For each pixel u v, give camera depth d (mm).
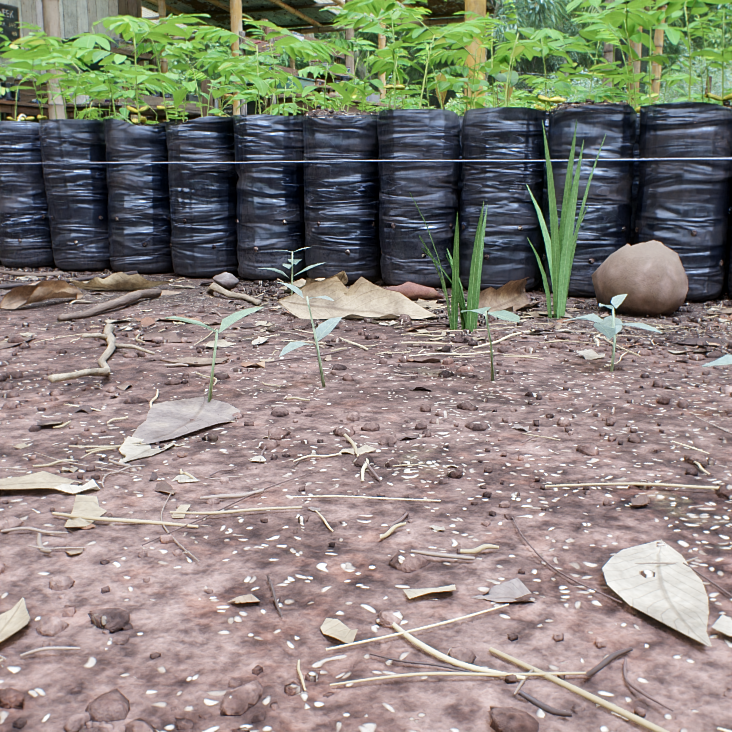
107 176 1121
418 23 14001
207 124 1052
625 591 269
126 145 1095
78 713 209
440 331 714
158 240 1124
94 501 343
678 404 492
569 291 920
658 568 288
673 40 1312
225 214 1083
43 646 243
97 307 810
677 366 594
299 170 1042
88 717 209
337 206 995
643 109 881
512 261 941
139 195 1106
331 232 1003
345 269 1013
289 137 1027
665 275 780
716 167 856
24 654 236
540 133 929
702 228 864
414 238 968
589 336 698
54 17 5724
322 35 39129
